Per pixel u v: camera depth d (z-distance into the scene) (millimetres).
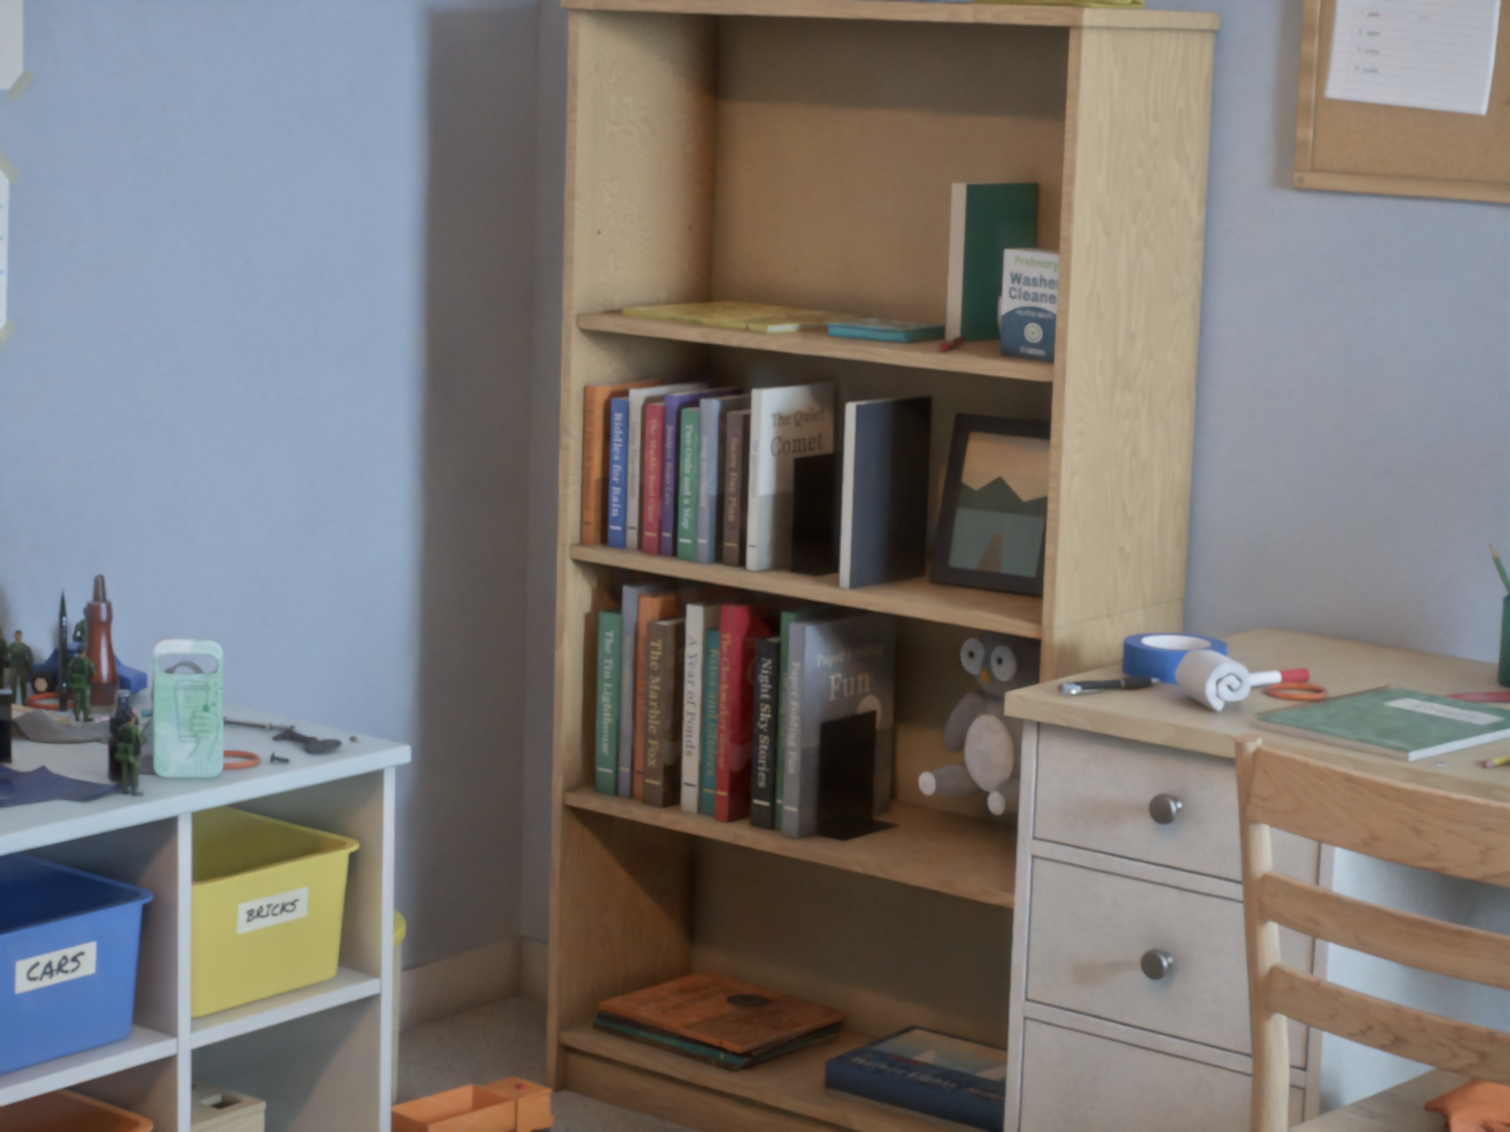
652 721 4386
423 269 4641
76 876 3717
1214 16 4027
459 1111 4254
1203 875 3541
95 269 4175
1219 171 4084
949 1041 4382
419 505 4697
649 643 4374
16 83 4037
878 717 4358
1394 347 3961
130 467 4263
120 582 4275
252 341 4403
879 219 4390
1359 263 3977
